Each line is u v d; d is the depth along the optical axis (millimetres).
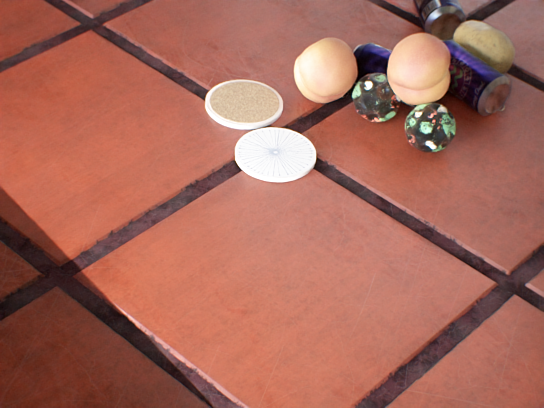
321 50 1558
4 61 1648
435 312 1340
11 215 1411
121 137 1535
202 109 1592
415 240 1427
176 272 1359
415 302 1350
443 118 1519
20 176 1465
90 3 1766
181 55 1682
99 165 1491
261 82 1647
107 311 1312
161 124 1561
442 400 1245
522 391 1262
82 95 1596
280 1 1807
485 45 1641
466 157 1553
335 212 1455
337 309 1333
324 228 1432
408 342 1303
